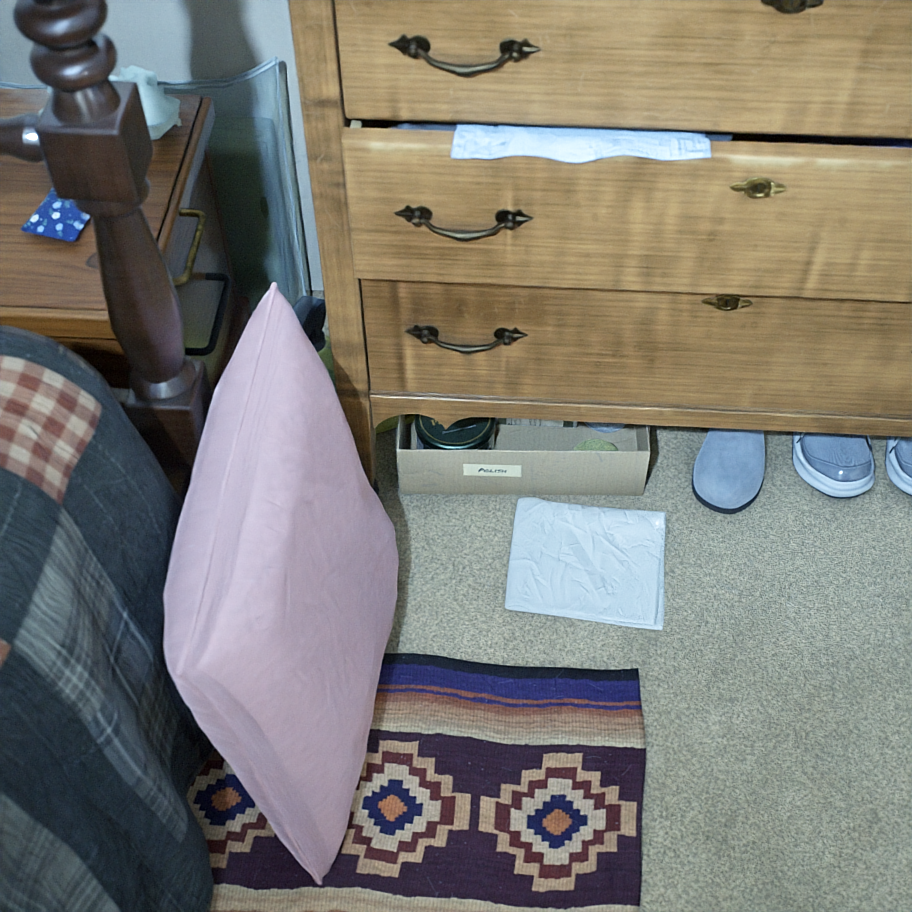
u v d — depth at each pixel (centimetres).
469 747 150.7
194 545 116.0
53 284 134.5
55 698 99.7
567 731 151.9
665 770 149.4
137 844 116.2
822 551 168.4
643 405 152.3
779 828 144.9
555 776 148.5
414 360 148.5
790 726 152.8
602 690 155.0
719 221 125.6
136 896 116.2
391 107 121.3
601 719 152.6
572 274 132.3
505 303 140.4
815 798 147.1
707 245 128.1
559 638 160.4
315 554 126.5
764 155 119.4
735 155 119.5
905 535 169.9
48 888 99.0
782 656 158.7
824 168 119.8
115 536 112.8
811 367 145.1
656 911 139.2
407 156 121.9
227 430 124.3
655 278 132.0
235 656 110.2
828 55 113.9
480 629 161.3
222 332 172.6
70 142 102.6
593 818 145.1
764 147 120.1
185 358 129.5
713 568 166.8
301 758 124.5
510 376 149.5
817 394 148.5
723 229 126.4
